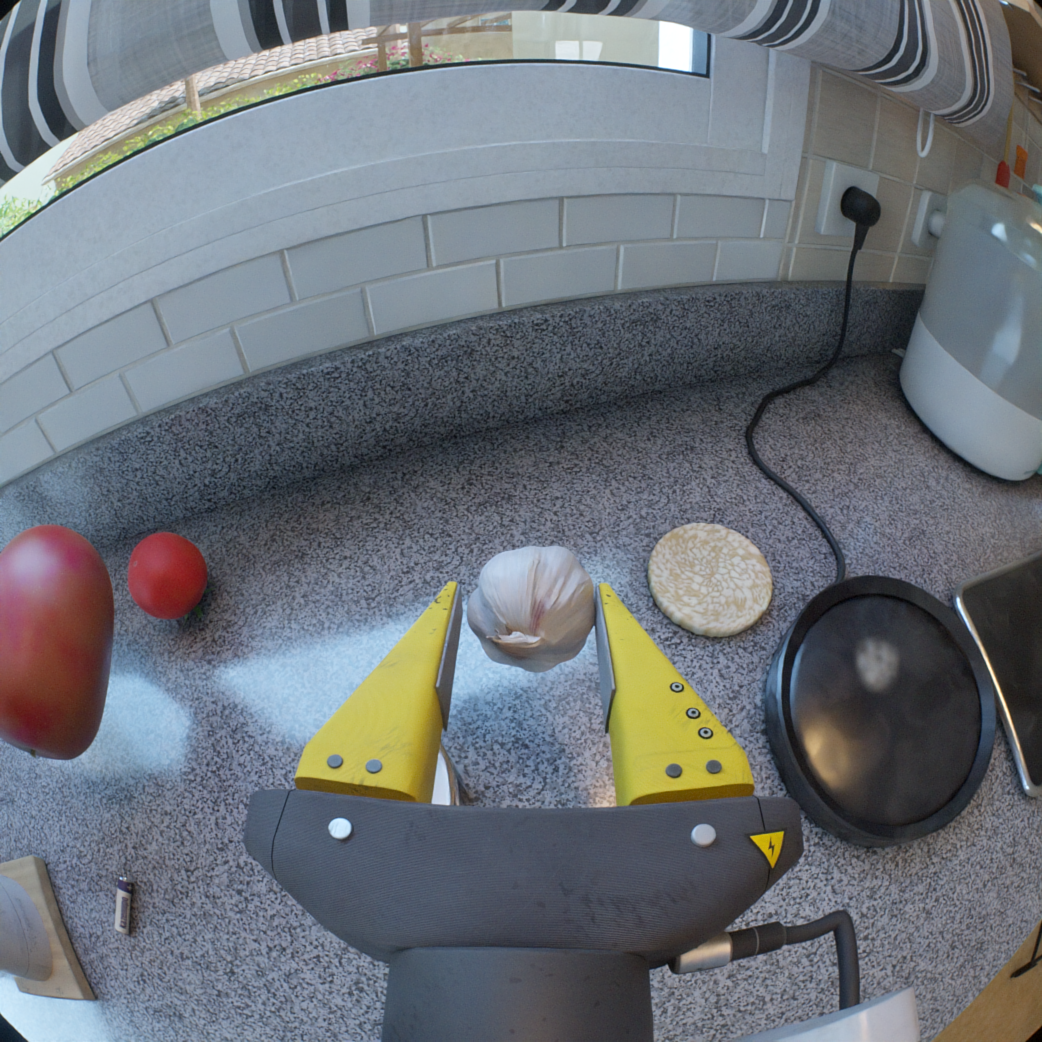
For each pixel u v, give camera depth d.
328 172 0.267
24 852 0.175
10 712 0.133
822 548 0.358
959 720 0.239
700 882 0.088
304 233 0.288
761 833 0.098
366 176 0.275
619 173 0.326
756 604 0.318
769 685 0.283
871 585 0.312
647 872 0.092
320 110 0.237
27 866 0.158
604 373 0.446
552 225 0.349
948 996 0.114
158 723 0.272
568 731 0.281
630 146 0.311
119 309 0.261
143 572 0.277
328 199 0.277
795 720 0.261
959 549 0.349
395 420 0.408
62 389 0.276
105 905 0.174
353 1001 0.170
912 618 0.295
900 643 0.283
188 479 0.367
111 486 0.336
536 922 0.082
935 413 0.425
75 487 0.318
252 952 0.181
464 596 0.342
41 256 0.204
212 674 0.300
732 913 0.084
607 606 0.188
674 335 0.439
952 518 0.373
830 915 0.087
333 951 0.191
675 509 0.387
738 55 0.268
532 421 0.456
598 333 0.413
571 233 0.359
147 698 0.283
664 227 0.376
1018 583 0.309
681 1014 0.164
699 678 0.298
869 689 0.266
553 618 0.186
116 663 0.298
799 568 0.347
